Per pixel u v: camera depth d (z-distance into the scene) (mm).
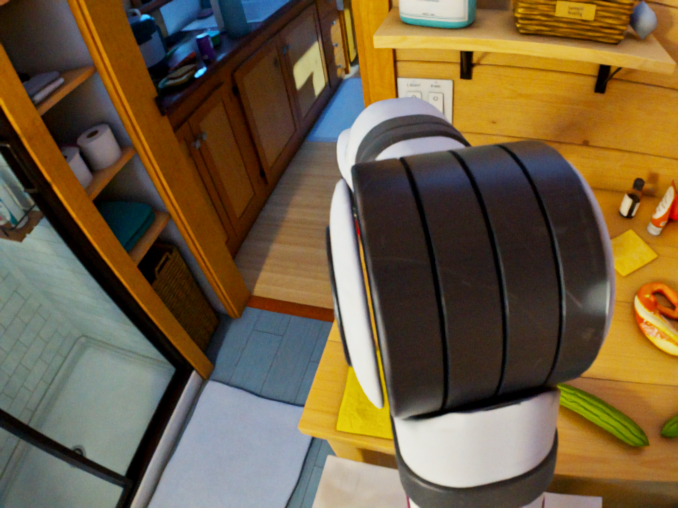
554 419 106
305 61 2604
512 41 565
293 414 1525
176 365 1555
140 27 1507
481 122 868
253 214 2286
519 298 83
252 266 2091
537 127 836
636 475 492
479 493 104
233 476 1385
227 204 1977
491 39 573
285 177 2553
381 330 84
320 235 2180
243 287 1880
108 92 1037
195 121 1642
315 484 1357
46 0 841
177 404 1513
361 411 615
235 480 1374
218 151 1851
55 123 1205
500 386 95
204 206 1519
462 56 696
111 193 1423
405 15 631
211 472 1399
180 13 2156
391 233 86
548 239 84
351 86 3270
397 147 142
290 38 2347
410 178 97
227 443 1473
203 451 1456
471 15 602
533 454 104
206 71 1615
